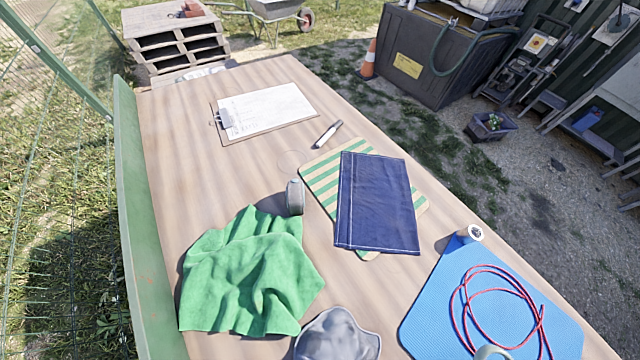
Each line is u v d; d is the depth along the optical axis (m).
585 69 1.787
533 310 0.313
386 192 0.446
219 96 0.623
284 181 0.449
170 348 0.234
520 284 0.340
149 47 1.799
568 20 1.732
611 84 1.432
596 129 1.902
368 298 0.322
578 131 1.850
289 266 0.320
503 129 1.870
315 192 0.434
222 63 2.178
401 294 0.328
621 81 1.369
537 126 2.115
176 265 0.327
